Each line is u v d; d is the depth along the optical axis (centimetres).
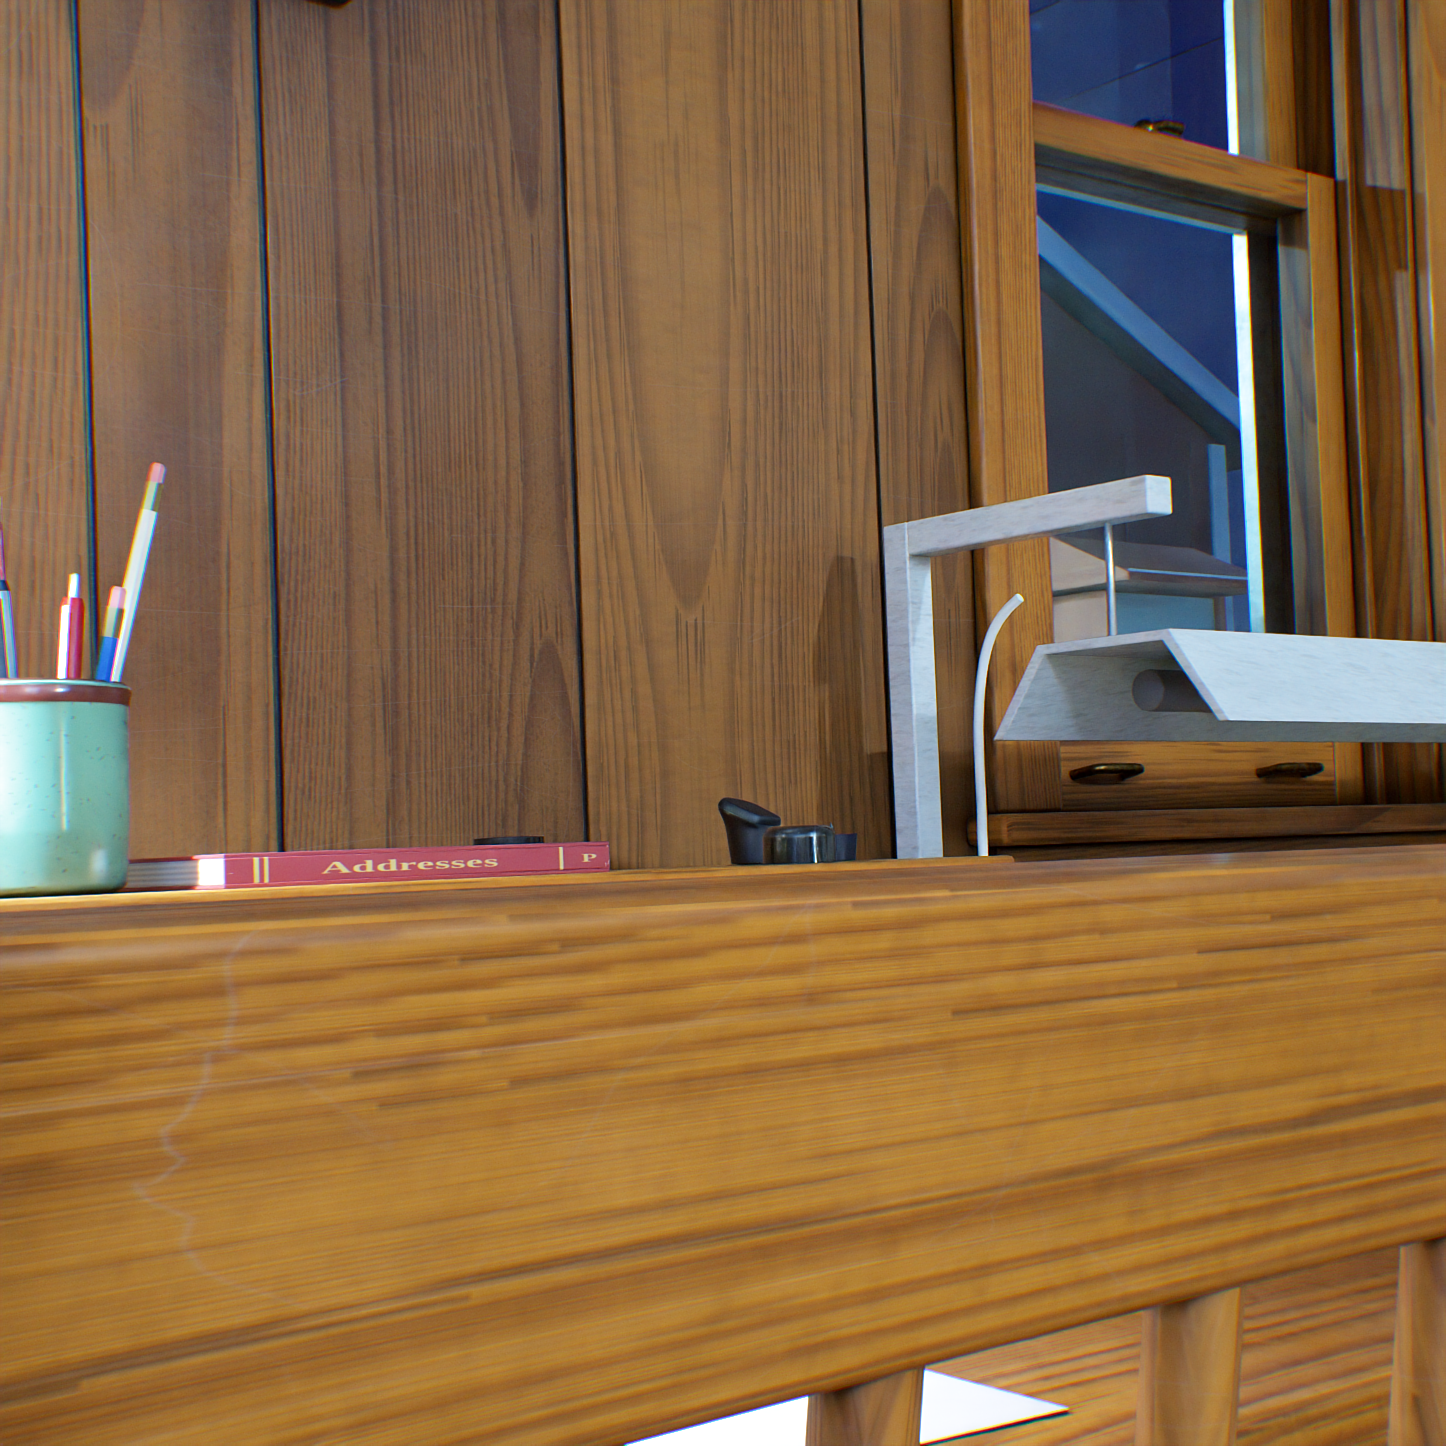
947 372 158.6
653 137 142.8
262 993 23.8
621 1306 27.5
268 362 124.4
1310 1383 80.5
